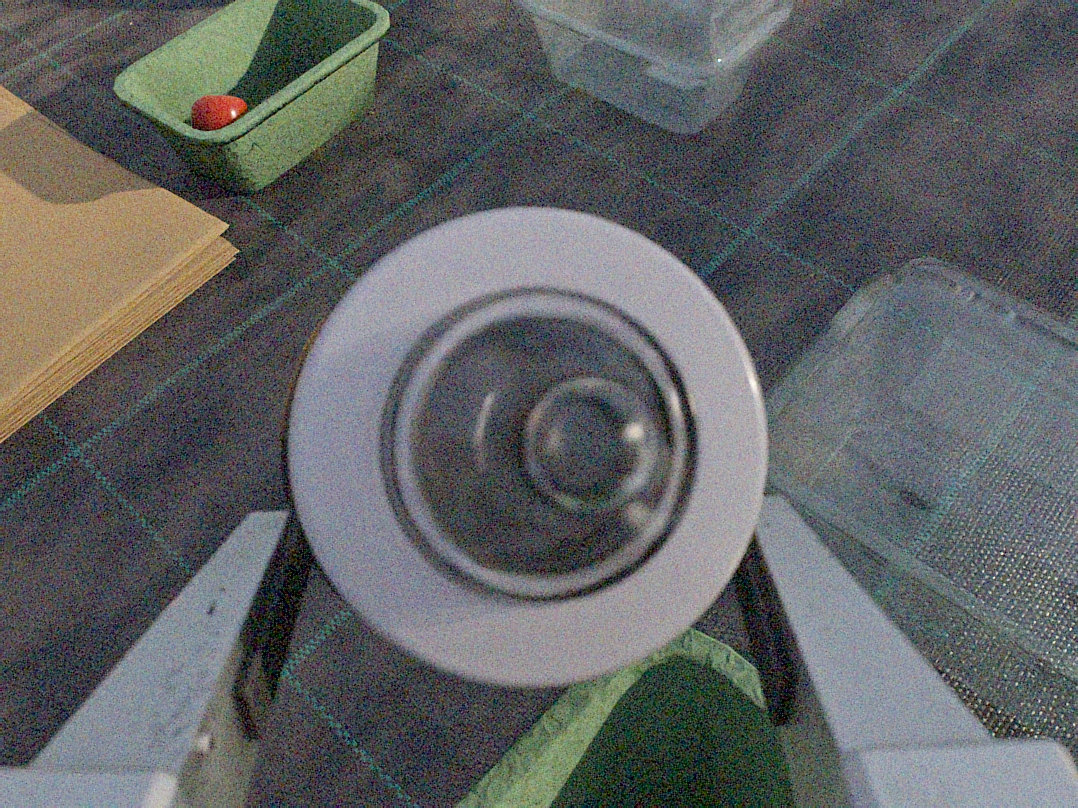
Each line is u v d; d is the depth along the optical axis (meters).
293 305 0.457
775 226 0.472
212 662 0.103
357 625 0.356
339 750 0.329
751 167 0.500
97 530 0.387
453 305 0.105
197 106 0.465
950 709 0.093
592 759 0.205
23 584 0.374
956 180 0.486
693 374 0.108
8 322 0.438
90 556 0.380
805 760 0.101
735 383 0.109
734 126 0.521
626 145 0.516
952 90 0.530
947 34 0.563
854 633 0.104
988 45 0.554
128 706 0.097
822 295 0.443
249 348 0.443
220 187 0.513
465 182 0.504
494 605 0.103
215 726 0.099
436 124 0.536
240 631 0.108
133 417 0.422
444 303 0.104
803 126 0.518
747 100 0.534
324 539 0.102
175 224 0.473
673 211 0.482
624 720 0.207
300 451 0.102
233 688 0.104
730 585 0.358
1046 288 0.438
